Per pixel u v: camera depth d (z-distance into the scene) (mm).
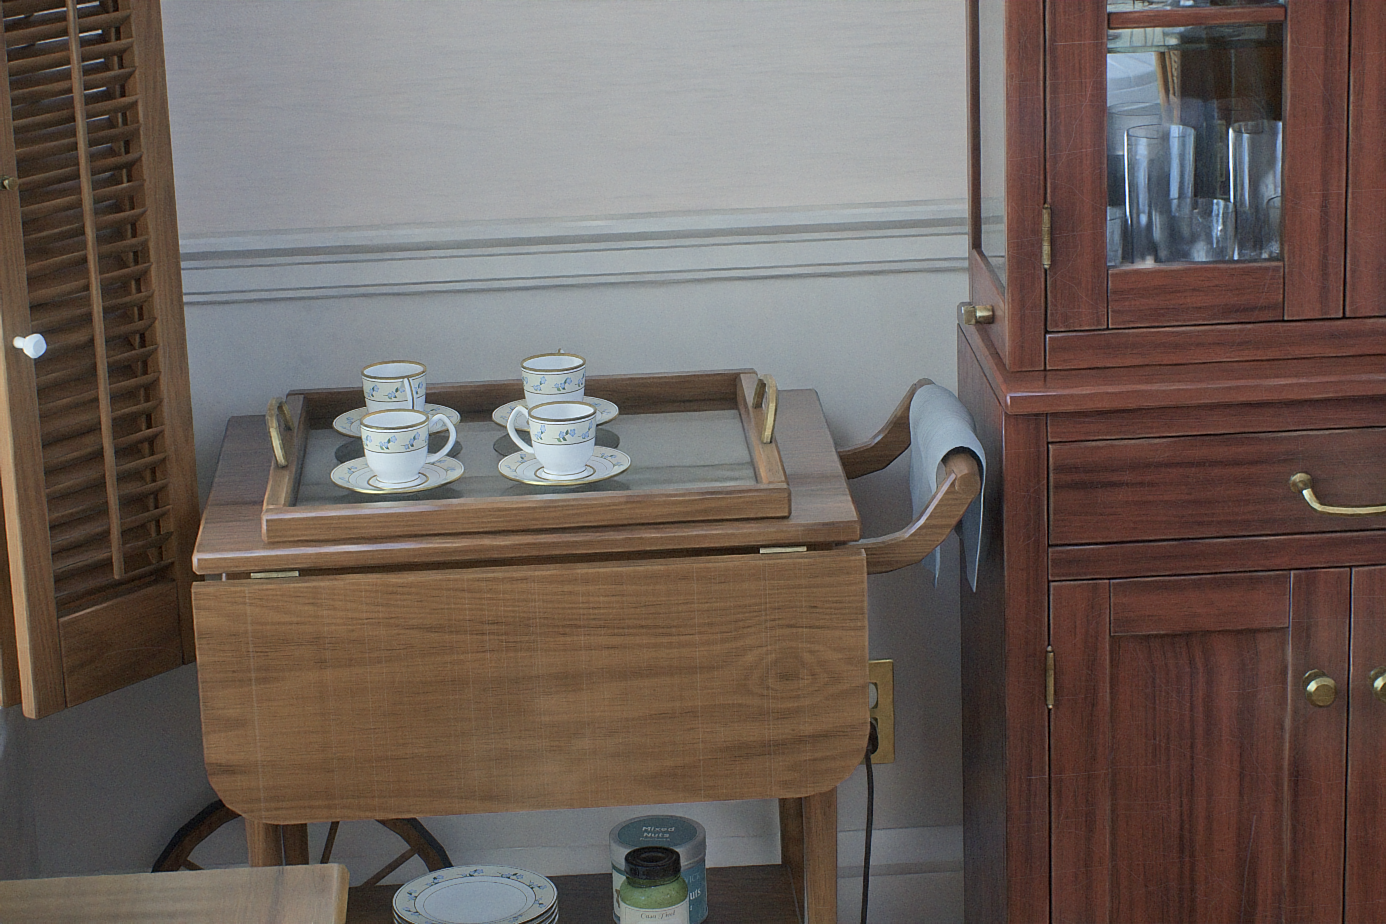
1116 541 3187
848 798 3625
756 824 3628
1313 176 3145
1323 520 3190
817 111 3419
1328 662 3230
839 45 3402
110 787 3577
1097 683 3223
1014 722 3229
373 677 3025
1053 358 3179
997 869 3337
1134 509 3177
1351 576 3209
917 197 3449
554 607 3016
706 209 3441
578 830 3619
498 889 3429
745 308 3471
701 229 3416
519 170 3419
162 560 3215
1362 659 3231
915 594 3566
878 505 3537
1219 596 3206
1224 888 3289
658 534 3029
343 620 3009
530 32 3382
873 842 3631
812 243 3442
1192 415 3155
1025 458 3157
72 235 3050
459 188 3421
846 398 3503
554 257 3431
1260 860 3288
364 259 3417
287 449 3208
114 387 3102
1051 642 3209
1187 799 3262
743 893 3474
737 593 3022
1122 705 3239
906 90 3418
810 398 3417
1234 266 3165
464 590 3008
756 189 3438
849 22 3396
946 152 3438
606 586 3014
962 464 3111
